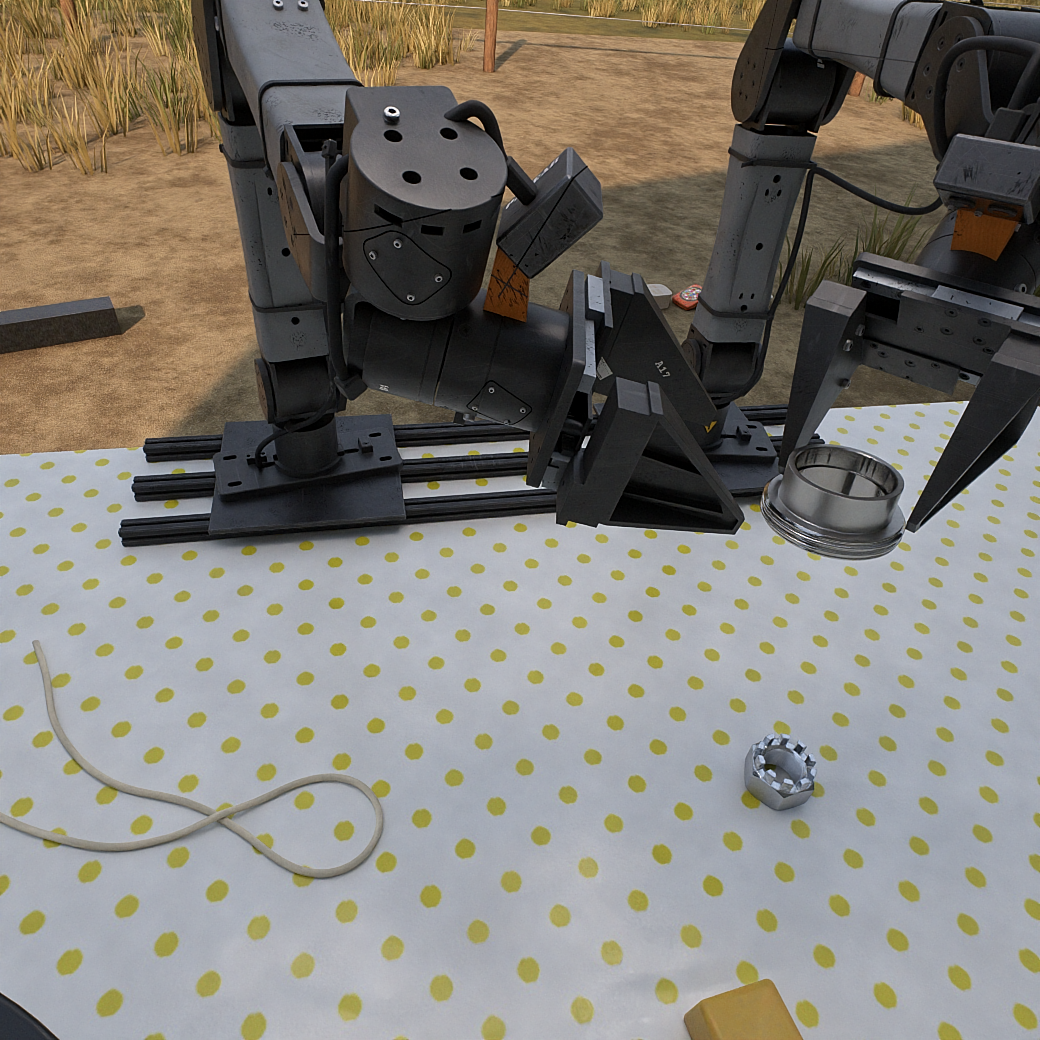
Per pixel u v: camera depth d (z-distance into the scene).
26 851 0.497
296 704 0.600
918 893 0.519
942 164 0.342
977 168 0.334
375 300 0.309
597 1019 0.447
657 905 0.500
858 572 0.769
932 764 0.599
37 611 0.653
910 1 0.458
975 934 0.500
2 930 0.460
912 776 0.589
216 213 3.543
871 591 0.749
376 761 0.566
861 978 0.474
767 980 0.442
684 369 0.420
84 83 5.264
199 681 0.610
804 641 0.691
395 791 0.549
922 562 0.789
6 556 0.701
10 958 0.449
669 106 6.137
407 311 0.309
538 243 0.311
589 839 0.531
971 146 0.334
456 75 6.487
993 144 0.329
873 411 1.024
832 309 0.396
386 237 0.280
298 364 0.682
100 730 0.569
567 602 0.707
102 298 2.570
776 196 0.672
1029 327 0.354
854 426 0.990
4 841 0.501
